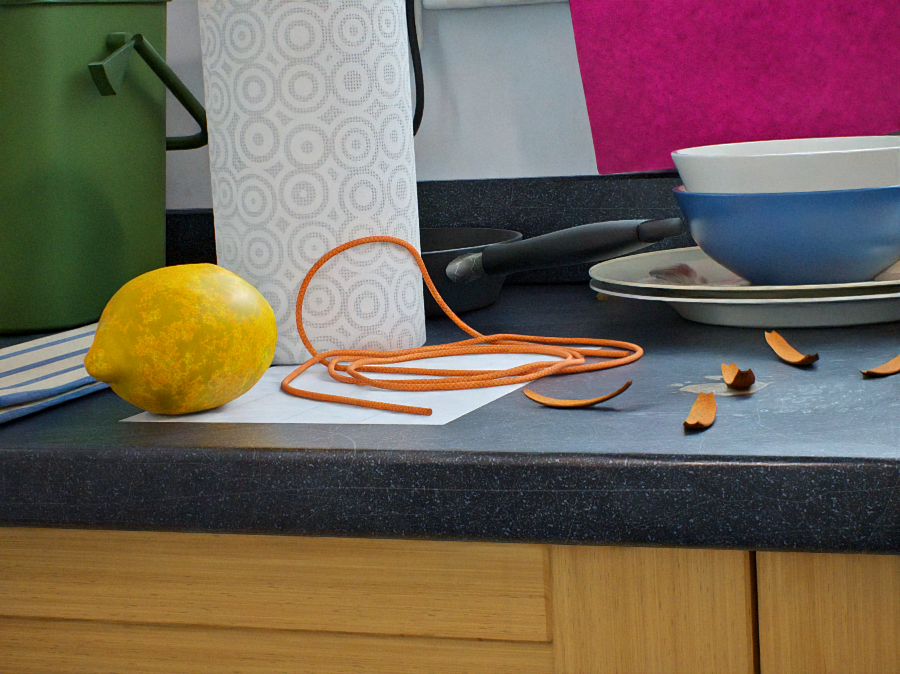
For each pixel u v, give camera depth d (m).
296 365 1.219
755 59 1.454
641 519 0.908
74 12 1.426
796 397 1.022
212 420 1.050
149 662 1.035
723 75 1.463
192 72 1.649
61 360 1.223
